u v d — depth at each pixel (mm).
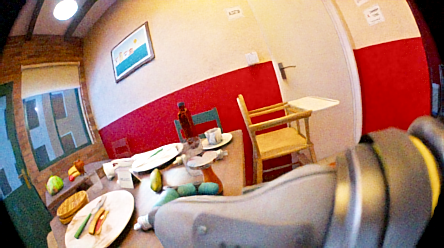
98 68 1190
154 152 656
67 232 95
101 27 1025
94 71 1213
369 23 370
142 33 979
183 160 454
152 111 1204
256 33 884
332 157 1115
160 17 938
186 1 865
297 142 691
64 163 801
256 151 676
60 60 760
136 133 1311
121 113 1283
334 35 808
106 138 1450
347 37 696
